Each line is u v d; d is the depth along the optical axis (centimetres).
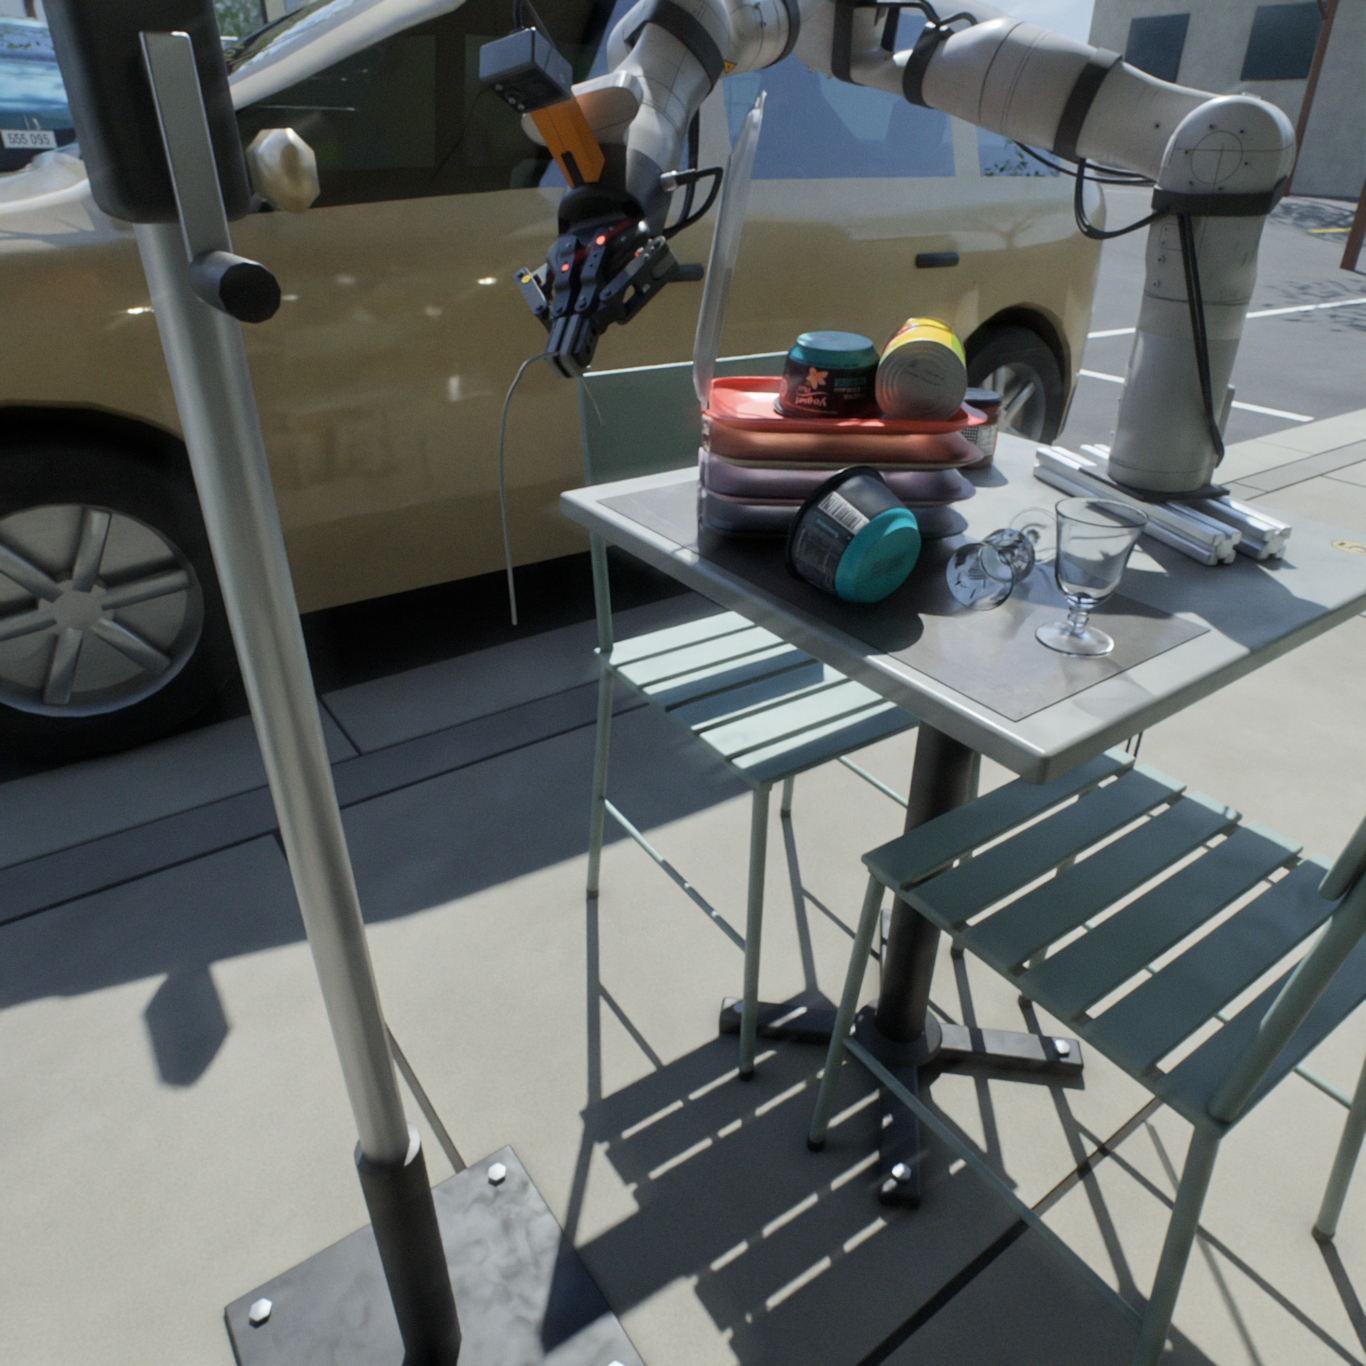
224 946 141.9
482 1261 101.5
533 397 203.0
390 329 181.5
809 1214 107.8
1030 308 288.5
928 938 116.1
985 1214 108.2
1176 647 70.1
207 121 42.1
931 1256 103.9
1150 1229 106.8
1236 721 205.7
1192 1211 71.6
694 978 138.7
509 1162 111.7
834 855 163.8
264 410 174.3
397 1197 78.7
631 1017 132.2
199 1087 120.4
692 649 130.5
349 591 200.0
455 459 199.0
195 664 185.8
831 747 109.7
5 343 149.9
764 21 80.5
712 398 85.2
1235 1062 65.8
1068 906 87.1
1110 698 63.2
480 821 169.8
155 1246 102.8
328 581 196.1
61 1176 109.6
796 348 85.3
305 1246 103.2
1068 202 281.4
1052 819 98.6
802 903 153.1
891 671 66.1
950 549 86.3
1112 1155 114.8
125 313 157.3
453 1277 100.0
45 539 168.5
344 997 68.3
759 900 111.4
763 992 136.6
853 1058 126.9
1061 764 58.3
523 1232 104.4
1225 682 69.1
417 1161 79.2
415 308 182.8
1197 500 91.9
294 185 149.1
